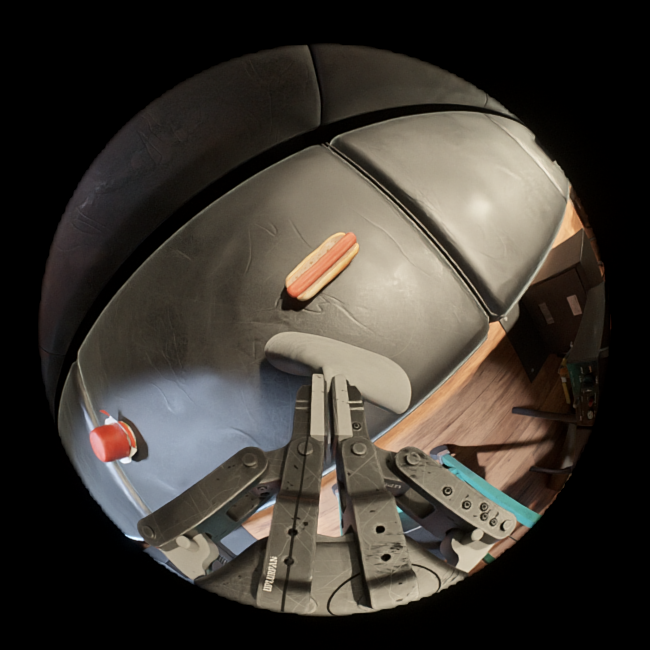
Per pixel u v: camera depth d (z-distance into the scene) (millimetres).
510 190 378
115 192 213
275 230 363
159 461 310
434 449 722
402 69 242
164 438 316
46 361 219
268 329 340
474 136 411
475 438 736
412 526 424
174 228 460
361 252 353
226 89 187
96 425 337
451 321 340
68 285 232
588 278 377
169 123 185
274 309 343
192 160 277
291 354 170
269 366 333
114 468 313
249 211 372
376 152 393
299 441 75
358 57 194
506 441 724
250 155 348
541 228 366
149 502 298
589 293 307
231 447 317
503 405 750
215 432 320
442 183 376
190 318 347
